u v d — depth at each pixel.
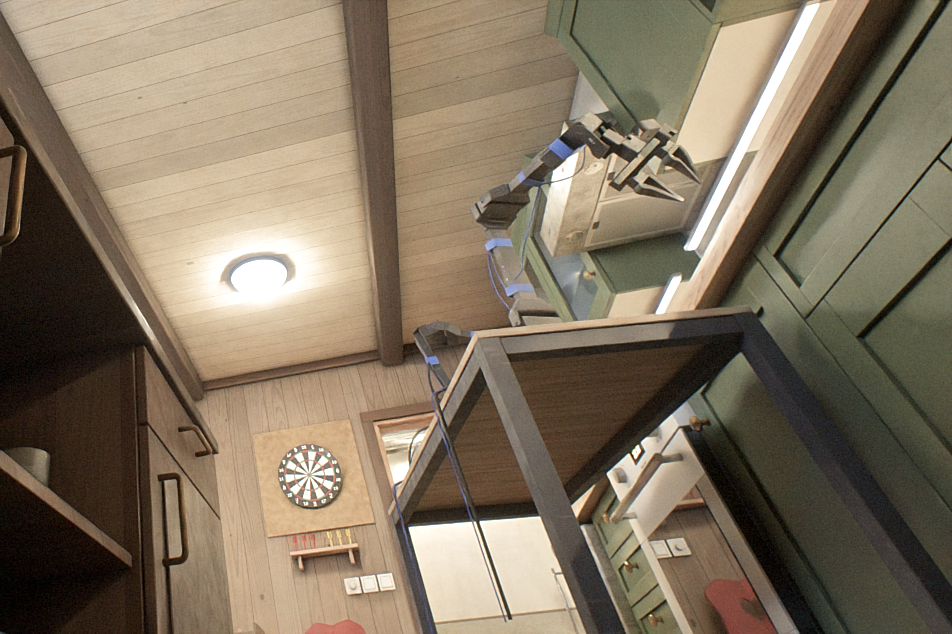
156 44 2.797
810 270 1.106
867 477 1.024
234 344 4.668
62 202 1.039
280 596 4.081
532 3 2.734
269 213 3.640
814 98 0.956
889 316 0.975
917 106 0.860
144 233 3.718
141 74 2.909
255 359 4.841
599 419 1.540
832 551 1.210
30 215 1.059
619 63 2.029
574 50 2.274
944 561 0.979
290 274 4.074
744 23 1.574
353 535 4.165
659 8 1.773
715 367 1.290
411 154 3.352
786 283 1.156
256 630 3.631
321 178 3.452
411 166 3.416
